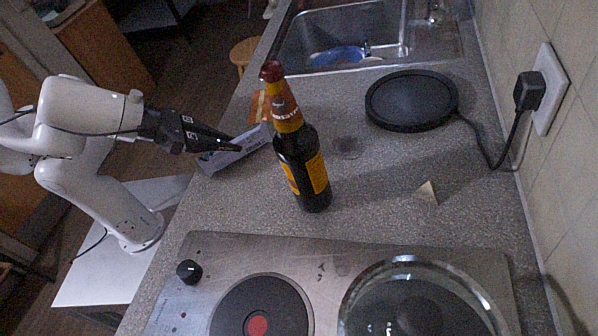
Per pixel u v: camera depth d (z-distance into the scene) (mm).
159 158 2257
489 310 324
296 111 420
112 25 2477
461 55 738
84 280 811
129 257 823
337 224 541
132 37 3884
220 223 602
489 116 610
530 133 465
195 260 556
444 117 613
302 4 1142
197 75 2891
